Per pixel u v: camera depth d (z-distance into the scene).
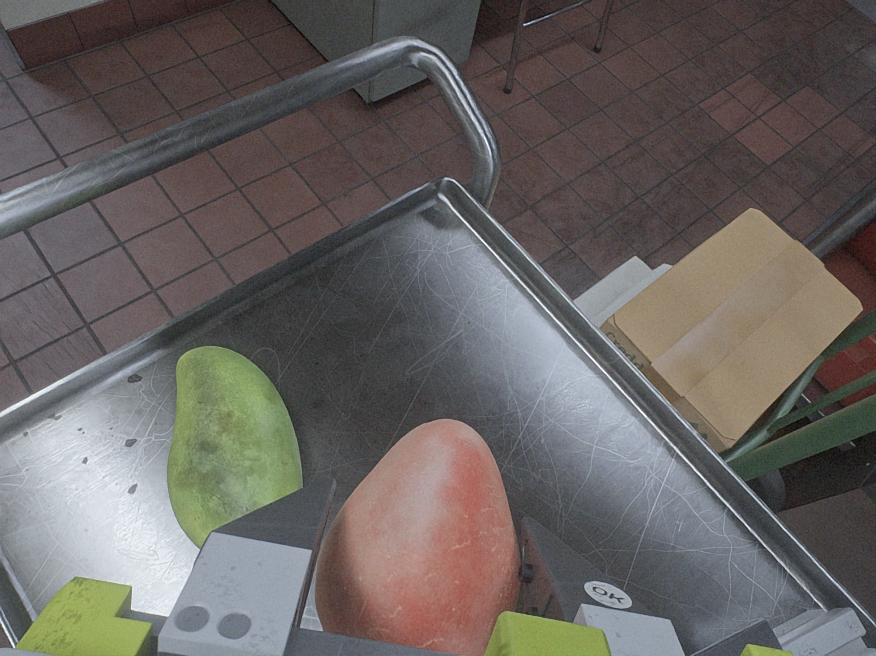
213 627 0.115
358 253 0.483
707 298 0.744
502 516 0.203
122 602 0.127
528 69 1.959
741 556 0.421
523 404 0.447
